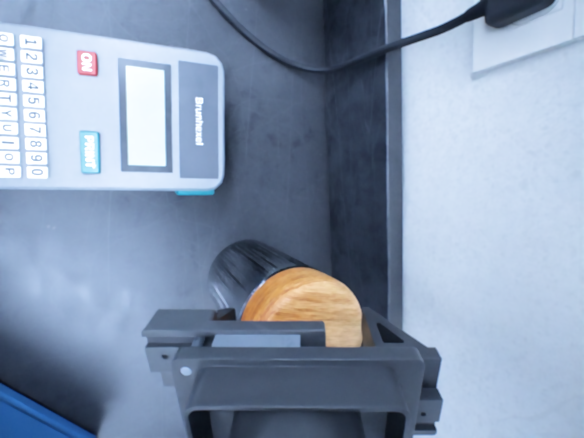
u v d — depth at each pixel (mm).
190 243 297
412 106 270
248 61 306
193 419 116
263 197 326
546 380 193
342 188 333
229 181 308
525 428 207
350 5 292
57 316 255
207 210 301
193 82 234
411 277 289
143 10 263
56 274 252
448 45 233
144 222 278
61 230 251
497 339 219
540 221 188
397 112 267
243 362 124
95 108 215
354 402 109
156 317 150
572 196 172
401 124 270
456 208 240
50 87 205
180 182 238
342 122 322
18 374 247
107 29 253
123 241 272
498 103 204
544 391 194
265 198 327
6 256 237
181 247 294
